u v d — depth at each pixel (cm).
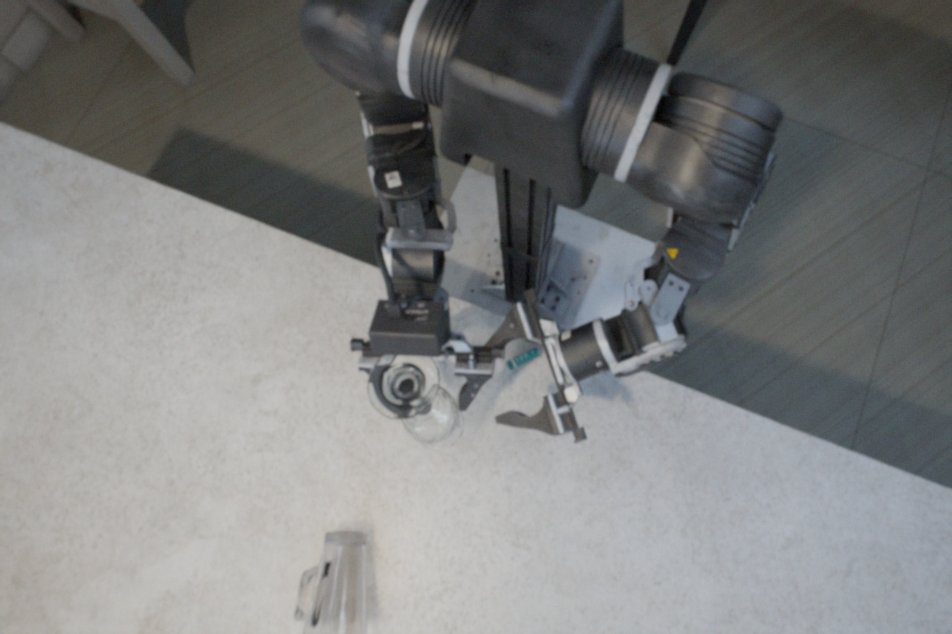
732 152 45.4
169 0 191.1
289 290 90.4
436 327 56.4
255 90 183.4
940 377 162.2
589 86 44.9
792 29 188.2
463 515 82.7
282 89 183.4
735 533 82.1
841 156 177.8
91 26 188.9
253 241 92.2
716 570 81.0
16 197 94.0
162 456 84.6
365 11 47.4
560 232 122.1
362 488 83.5
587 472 84.0
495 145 51.5
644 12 189.8
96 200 93.9
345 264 91.3
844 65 185.1
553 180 53.1
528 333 65.7
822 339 164.7
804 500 83.1
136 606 80.0
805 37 187.5
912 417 159.7
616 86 45.7
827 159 177.6
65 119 181.1
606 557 81.4
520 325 66.2
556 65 43.5
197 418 85.8
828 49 186.5
